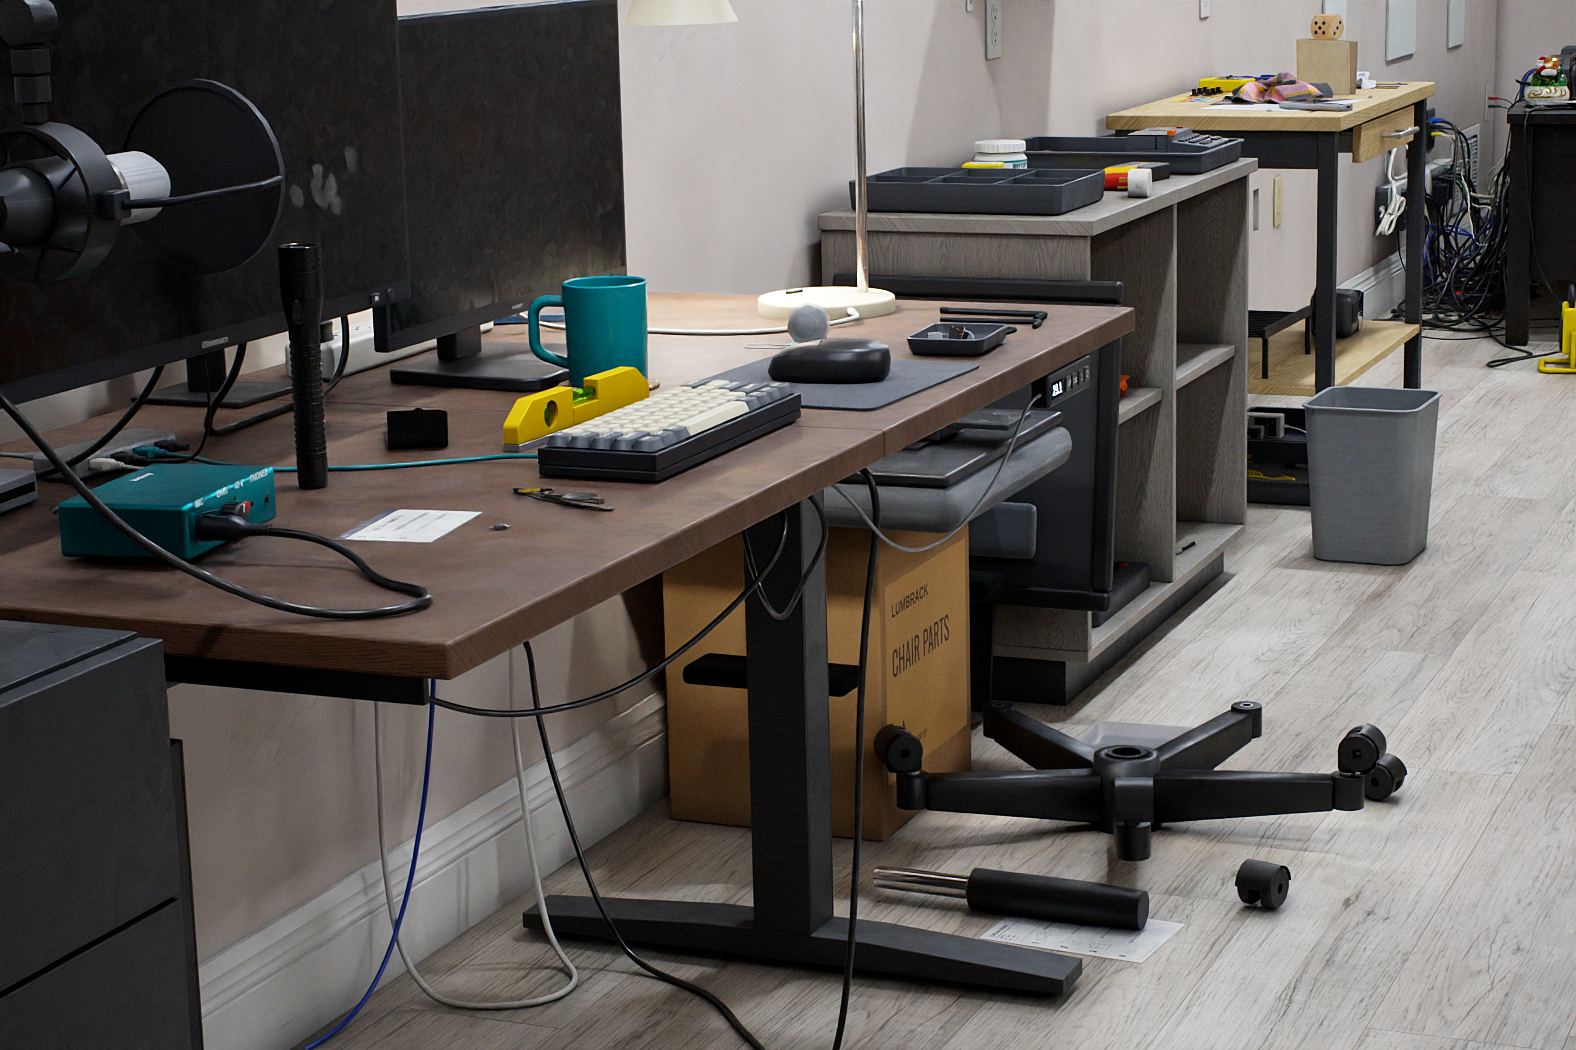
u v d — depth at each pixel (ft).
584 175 9.858
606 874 12.180
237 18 7.637
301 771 10.477
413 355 9.923
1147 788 11.514
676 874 12.158
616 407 8.652
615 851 12.467
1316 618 16.038
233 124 6.676
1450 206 29.784
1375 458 17.057
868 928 11.046
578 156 9.809
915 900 11.777
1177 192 15.160
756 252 13.893
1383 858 12.137
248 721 10.144
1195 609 16.299
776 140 14.031
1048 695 14.497
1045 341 9.881
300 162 7.953
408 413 8.199
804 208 14.396
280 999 10.350
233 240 6.738
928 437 12.457
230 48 7.616
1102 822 12.548
